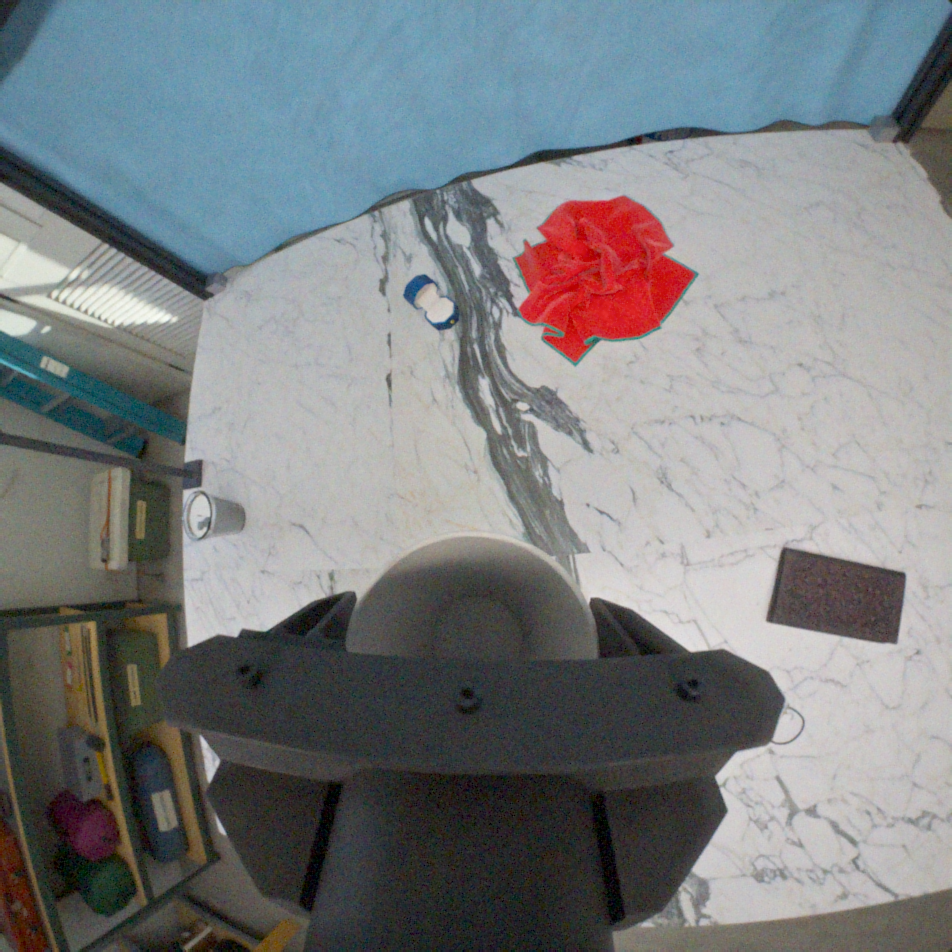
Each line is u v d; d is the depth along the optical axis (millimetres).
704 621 463
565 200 604
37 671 1246
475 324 618
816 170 475
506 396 586
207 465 760
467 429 597
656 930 914
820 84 403
